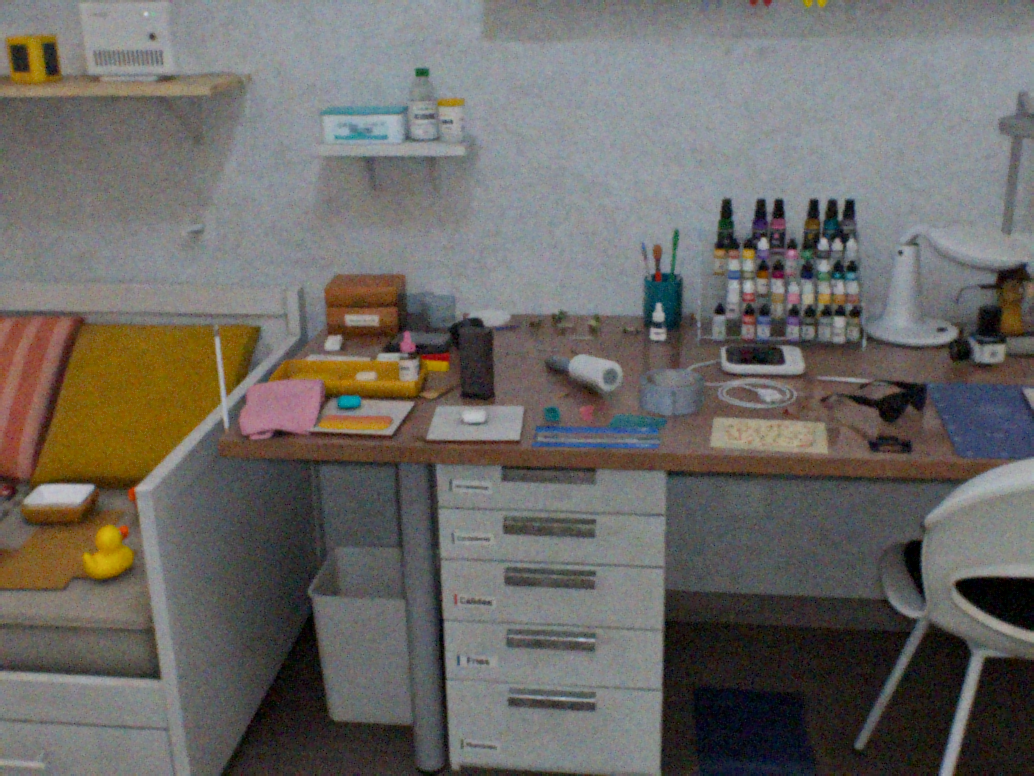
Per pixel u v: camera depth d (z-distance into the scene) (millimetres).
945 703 2512
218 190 2633
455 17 2449
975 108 2385
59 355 2660
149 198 2659
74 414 2544
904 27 2351
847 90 2403
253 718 2512
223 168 2615
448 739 2432
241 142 2591
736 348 2312
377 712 2472
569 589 2156
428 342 2403
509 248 2597
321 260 2659
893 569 2086
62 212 2695
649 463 1904
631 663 2191
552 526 2089
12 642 2080
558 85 2469
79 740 2094
